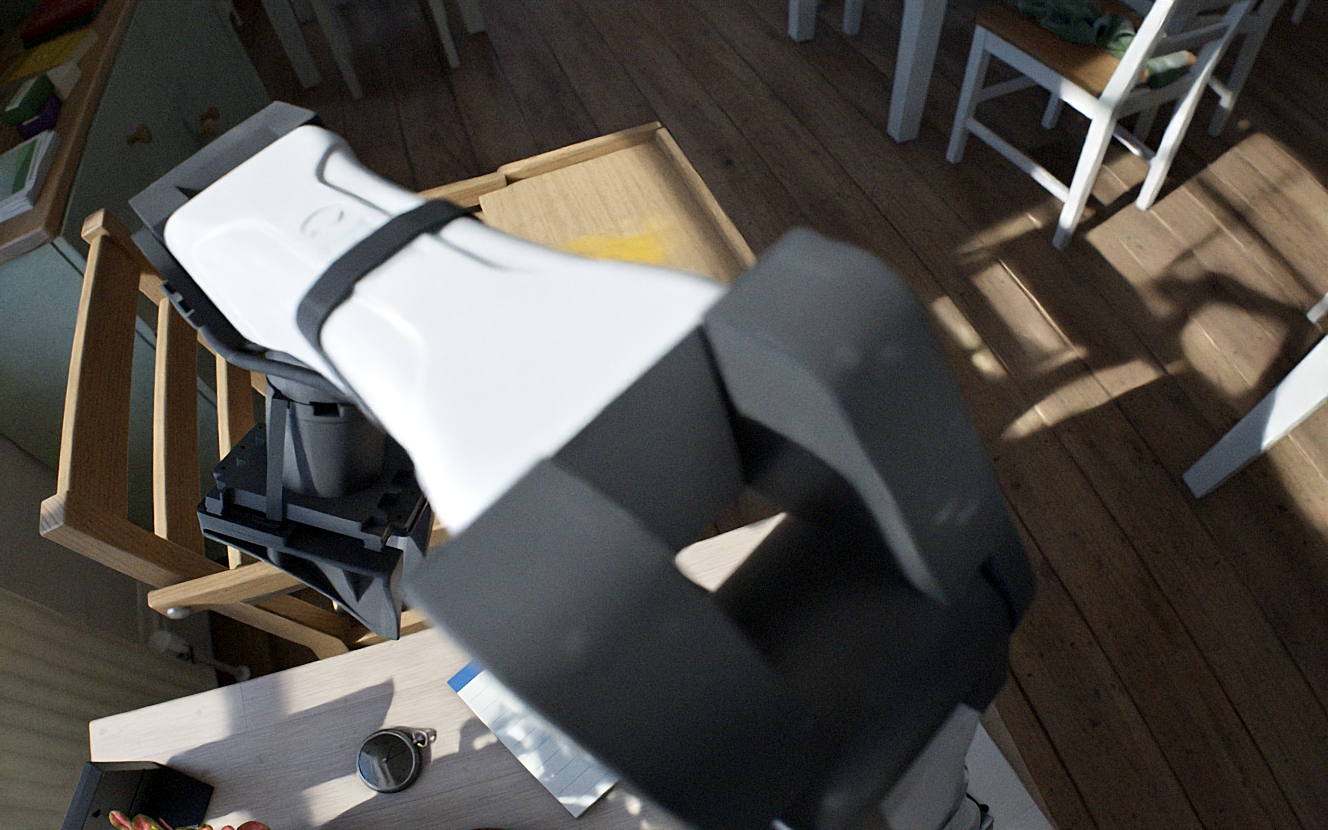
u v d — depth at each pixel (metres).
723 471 0.156
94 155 0.840
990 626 0.151
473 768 0.494
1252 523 1.280
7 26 1.107
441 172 2.006
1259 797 1.000
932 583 0.137
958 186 1.839
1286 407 1.037
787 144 1.963
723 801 0.112
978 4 2.375
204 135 1.294
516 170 0.803
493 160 2.016
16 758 0.620
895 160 1.906
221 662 1.201
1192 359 1.502
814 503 0.147
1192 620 1.193
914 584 0.143
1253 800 0.999
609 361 0.122
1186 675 1.140
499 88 2.222
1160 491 1.340
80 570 1.020
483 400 0.122
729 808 0.113
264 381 0.856
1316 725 1.049
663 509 0.145
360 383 0.145
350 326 0.147
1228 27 1.269
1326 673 1.097
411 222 0.160
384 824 0.473
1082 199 1.560
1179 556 1.263
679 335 0.123
